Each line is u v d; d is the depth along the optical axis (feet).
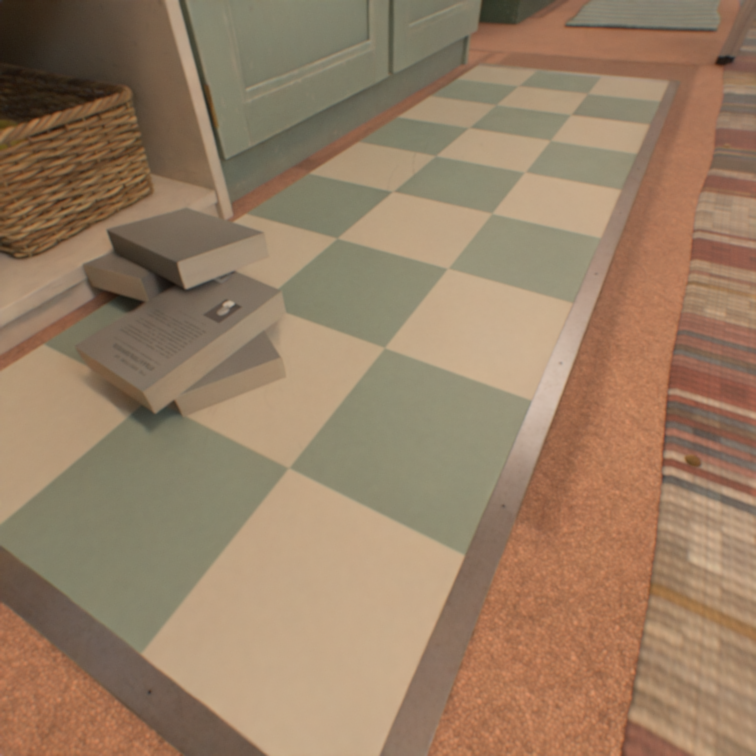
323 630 1.028
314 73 2.583
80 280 1.833
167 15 1.774
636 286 1.924
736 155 2.803
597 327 1.745
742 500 1.224
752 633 1.007
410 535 1.181
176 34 1.818
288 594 1.084
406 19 3.207
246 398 1.518
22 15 2.148
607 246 2.130
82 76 2.210
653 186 2.577
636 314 1.796
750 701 0.924
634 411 1.458
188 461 1.349
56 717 0.935
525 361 1.615
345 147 3.076
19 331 1.724
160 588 1.098
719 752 0.871
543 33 5.468
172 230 1.772
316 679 0.963
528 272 1.997
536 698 0.940
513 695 0.944
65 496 1.275
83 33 2.037
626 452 1.352
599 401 1.490
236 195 2.535
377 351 1.664
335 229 2.288
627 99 3.644
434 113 3.513
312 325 1.772
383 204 2.468
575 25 5.626
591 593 1.080
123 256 1.840
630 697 0.940
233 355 1.522
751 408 1.440
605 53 4.714
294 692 0.948
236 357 1.515
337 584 1.098
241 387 1.510
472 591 1.079
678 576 1.090
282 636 1.021
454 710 0.928
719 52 4.267
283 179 2.736
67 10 1.999
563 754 0.879
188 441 1.400
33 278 1.753
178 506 1.248
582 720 0.915
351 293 1.911
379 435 1.404
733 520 1.186
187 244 1.633
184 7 1.829
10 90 2.312
